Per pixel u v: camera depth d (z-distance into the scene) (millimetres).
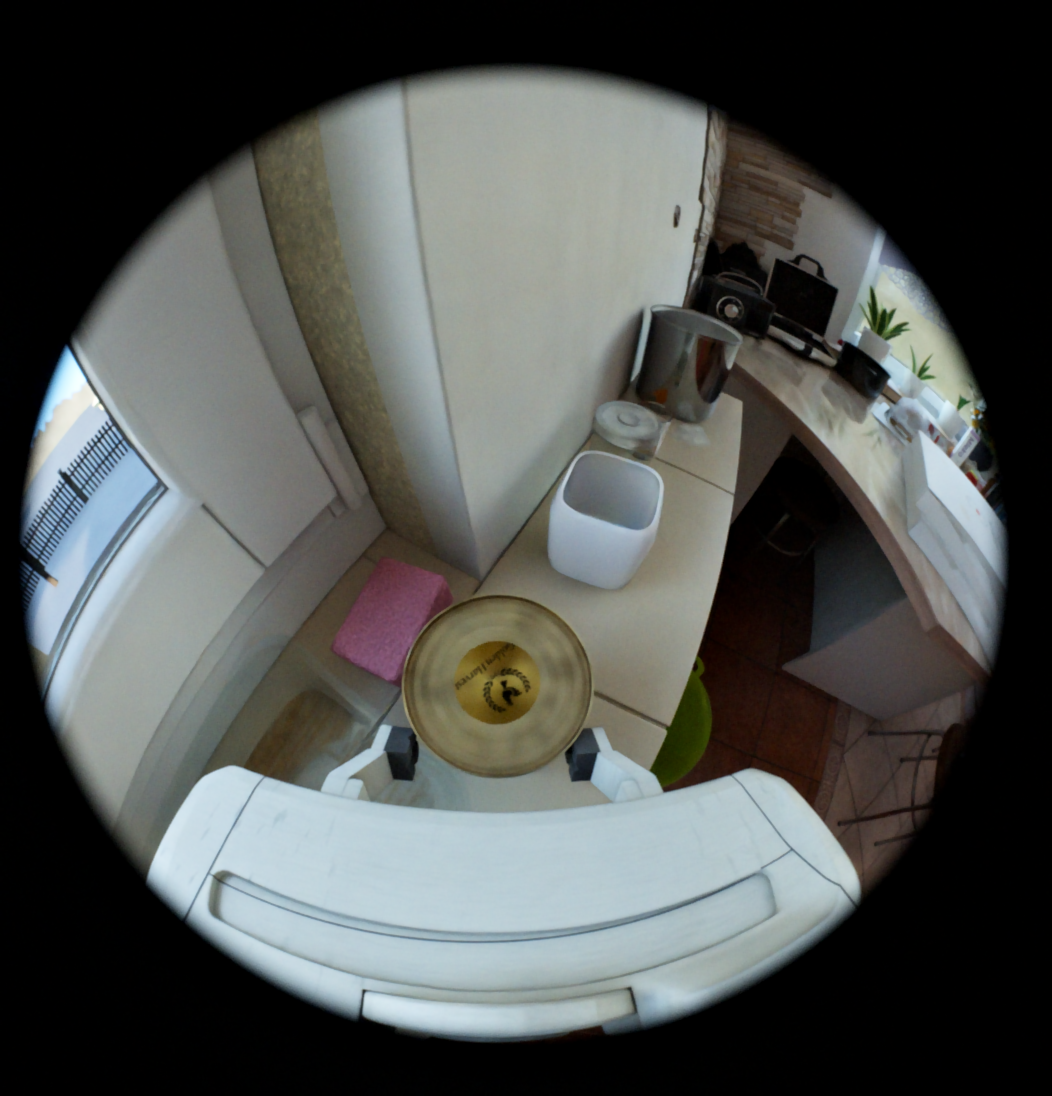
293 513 192
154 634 116
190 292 68
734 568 1198
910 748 611
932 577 271
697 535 317
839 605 886
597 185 133
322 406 194
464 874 56
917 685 518
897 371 683
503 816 75
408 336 123
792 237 582
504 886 53
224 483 137
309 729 215
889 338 564
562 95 55
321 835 58
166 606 122
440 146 55
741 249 731
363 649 219
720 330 370
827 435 457
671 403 411
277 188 66
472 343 140
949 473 288
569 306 199
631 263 255
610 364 349
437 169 63
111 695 86
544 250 140
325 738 212
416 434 179
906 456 427
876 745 690
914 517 310
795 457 1330
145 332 60
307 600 267
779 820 57
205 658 173
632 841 64
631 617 272
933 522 269
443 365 132
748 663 982
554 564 277
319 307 129
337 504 250
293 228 88
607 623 270
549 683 130
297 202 73
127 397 67
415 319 114
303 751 204
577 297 201
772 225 595
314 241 93
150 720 114
